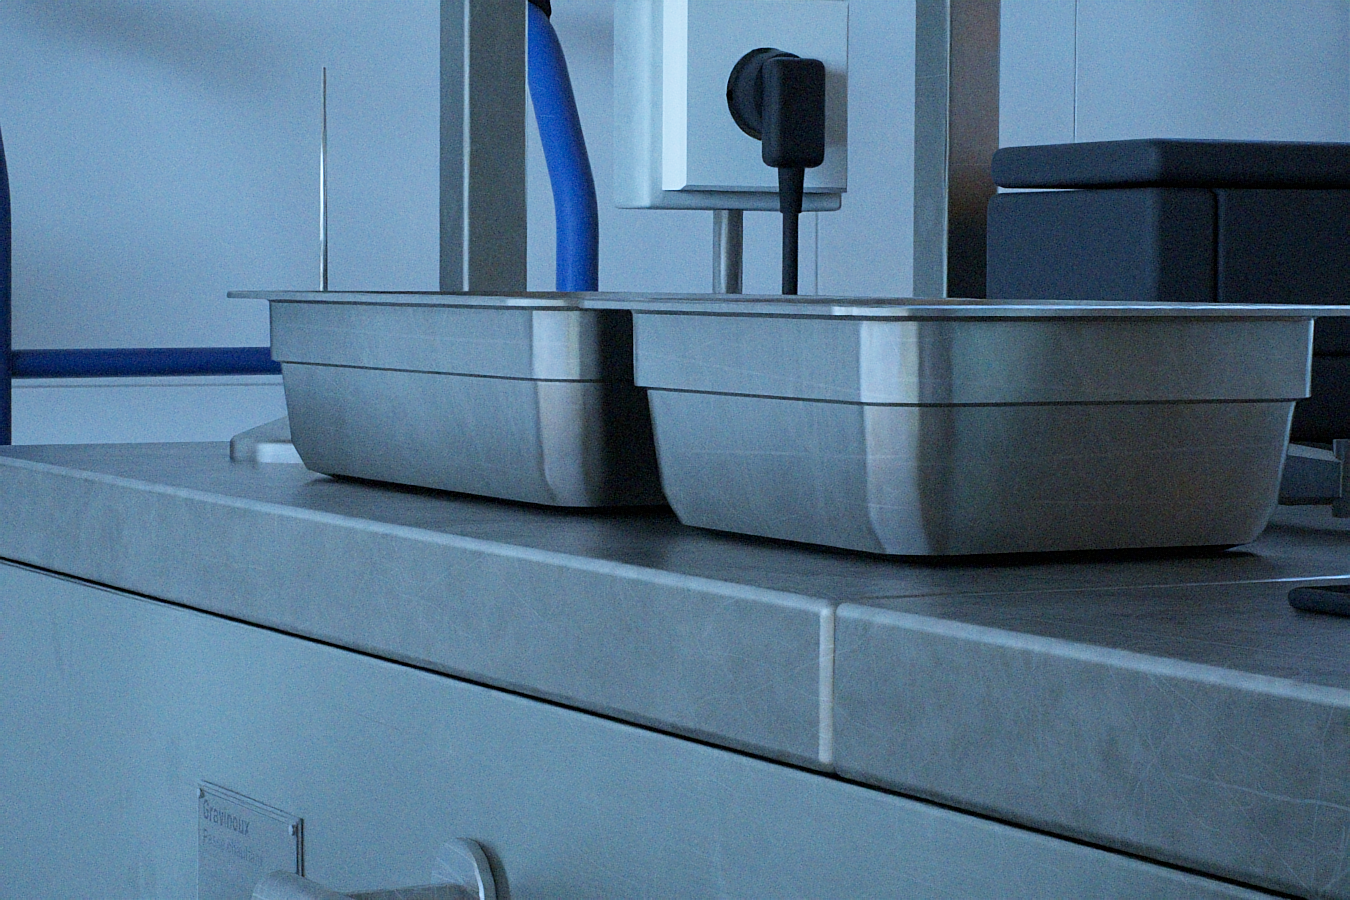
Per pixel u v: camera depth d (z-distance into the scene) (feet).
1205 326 2.846
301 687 3.424
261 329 7.027
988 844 2.315
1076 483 2.814
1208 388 2.852
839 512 2.821
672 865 2.723
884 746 2.433
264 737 3.517
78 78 6.820
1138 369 2.817
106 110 6.850
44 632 4.170
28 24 6.767
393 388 3.619
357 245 7.117
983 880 2.322
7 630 4.305
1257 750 2.052
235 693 3.590
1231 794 2.076
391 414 3.633
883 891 2.438
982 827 2.322
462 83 4.754
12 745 4.296
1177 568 2.783
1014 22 7.846
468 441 3.465
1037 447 2.790
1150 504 2.852
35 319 6.803
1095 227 4.653
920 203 5.181
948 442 2.751
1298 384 2.899
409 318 3.549
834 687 2.495
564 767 2.894
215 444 4.636
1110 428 2.821
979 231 5.149
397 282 7.163
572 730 2.879
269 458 4.216
